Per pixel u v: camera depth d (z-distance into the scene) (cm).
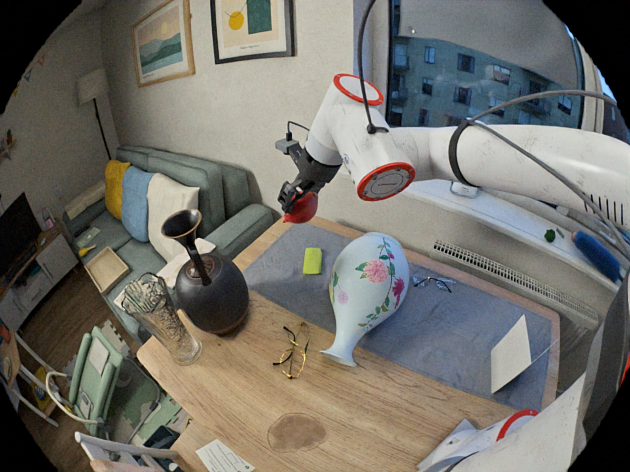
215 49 87.7
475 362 53.1
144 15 90.6
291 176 114.7
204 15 79.4
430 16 57.4
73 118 147.3
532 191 18.6
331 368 56.1
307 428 45.8
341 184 103.1
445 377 51.6
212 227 121.2
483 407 44.2
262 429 45.5
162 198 108.7
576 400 5.4
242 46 82.7
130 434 91.3
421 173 33.2
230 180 116.3
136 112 155.4
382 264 54.1
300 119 94.3
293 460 40.5
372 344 59.9
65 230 180.6
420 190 85.7
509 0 33.4
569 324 62.6
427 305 67.1
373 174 29.7
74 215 146.6
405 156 30.6
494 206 79.3
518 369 38.6
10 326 99.7
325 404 49.8
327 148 40.7
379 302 53.2
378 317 54.4
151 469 37.7
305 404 49.9
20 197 111.0
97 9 90.5
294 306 68.9
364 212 105.0
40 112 108.5
